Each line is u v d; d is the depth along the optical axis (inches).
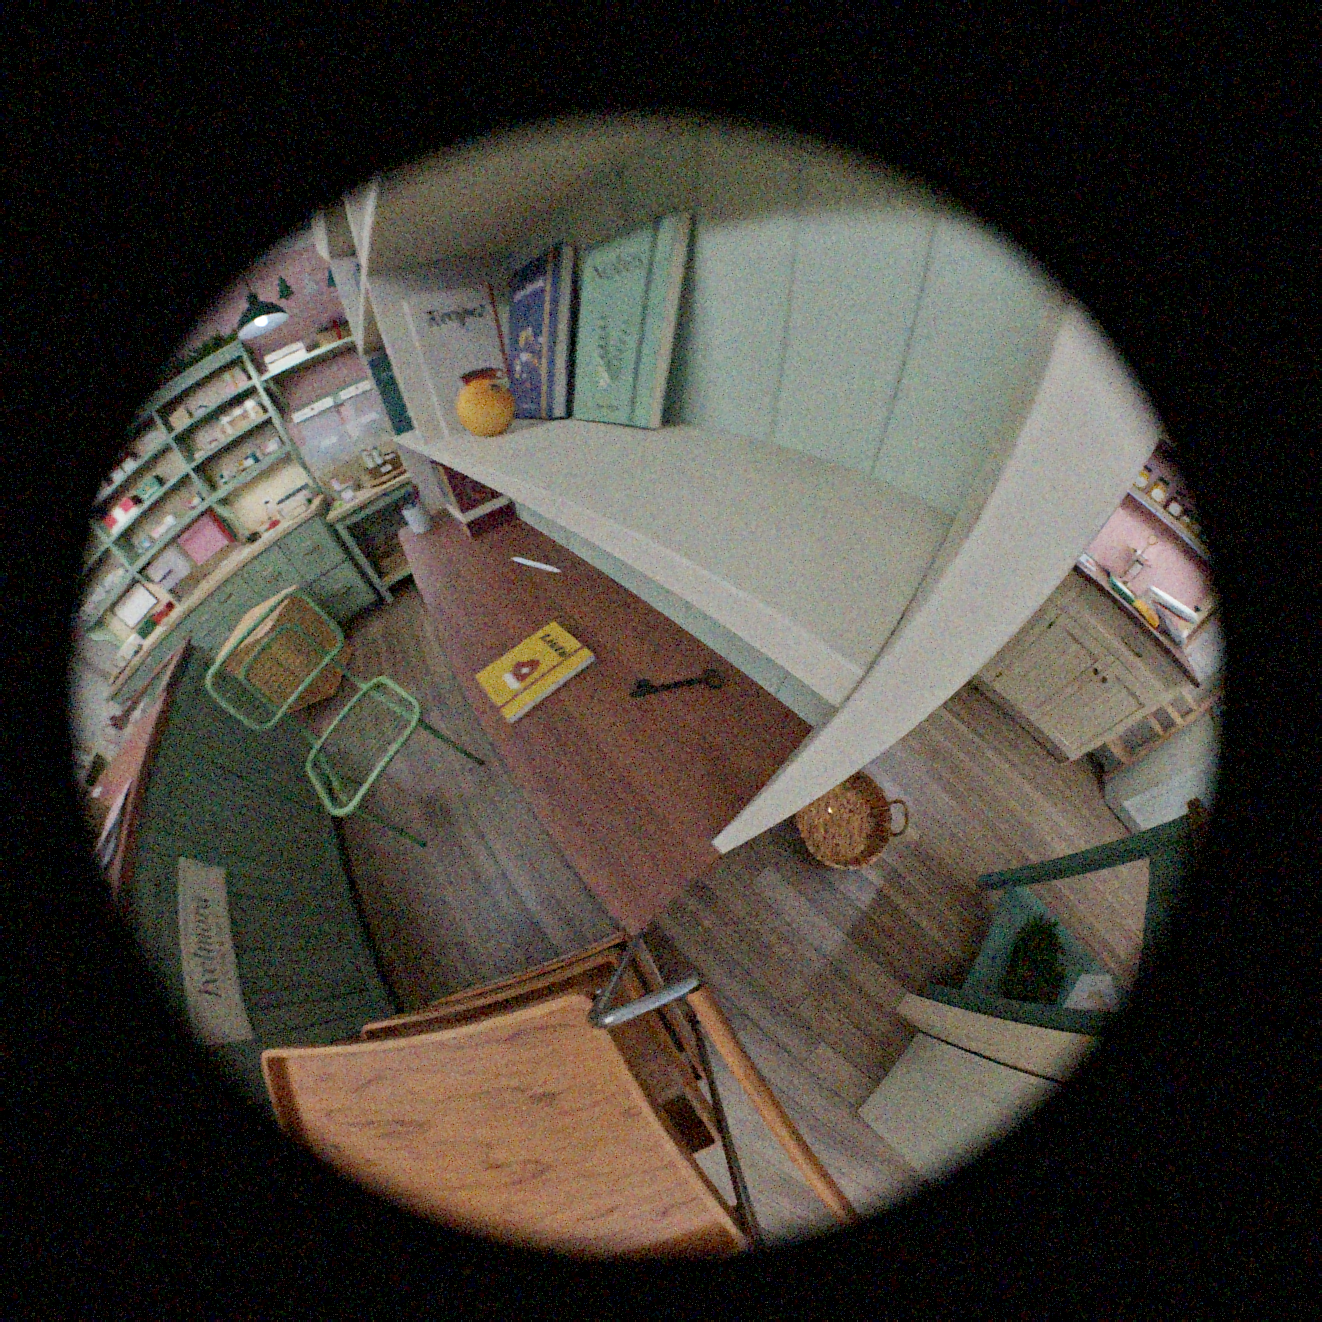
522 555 25.49
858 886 35.60
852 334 4.51
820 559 4.07
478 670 18.03
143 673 28.13
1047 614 33.35
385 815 43.75
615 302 6.84
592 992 10.97
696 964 32.08
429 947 32.23
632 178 3.39
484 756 50.45
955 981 24.33
